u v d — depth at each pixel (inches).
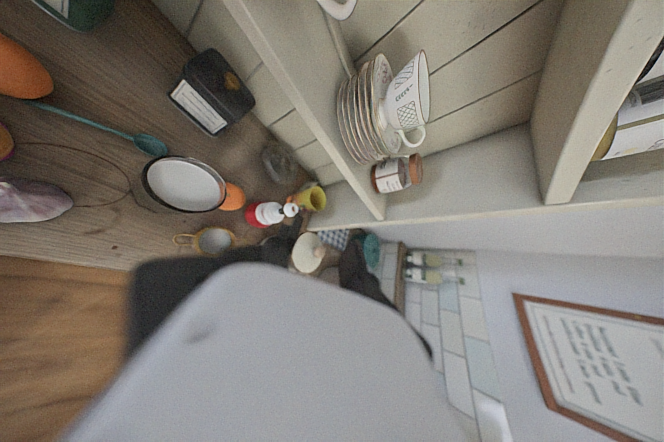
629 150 11.55
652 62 9.56
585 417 26.43
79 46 15.01
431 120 18.47
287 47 10.61
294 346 2.27
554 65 12.86
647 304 28.64
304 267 17.95
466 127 18.51
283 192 25.11
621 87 8.80
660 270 29.54
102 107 15.08
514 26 13.74
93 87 15.01
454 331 34.28
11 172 12.87
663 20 7.60
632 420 25.70
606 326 28.59
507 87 15.96
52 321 35.62
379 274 42.06
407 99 11.37
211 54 15.83
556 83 12.21
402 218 19.15
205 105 16.41
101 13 15.07
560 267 32.77
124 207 15.03
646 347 27.12
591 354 28.08
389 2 13.73
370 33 14.88
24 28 13.94
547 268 33.26
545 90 13.98
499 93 16.26
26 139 13.25
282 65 10.22
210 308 2.29
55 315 35.75
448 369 32.75
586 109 9.39
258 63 18.49
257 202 20.13
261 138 23.36
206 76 15.29
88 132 14.53
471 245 37.47
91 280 37.63
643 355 26.96
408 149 21.40
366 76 11.54
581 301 30.46
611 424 25.98
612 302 29.55
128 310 2.75
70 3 13.71
